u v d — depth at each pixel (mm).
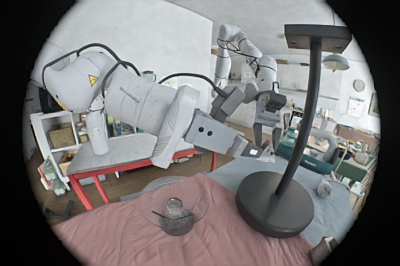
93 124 420
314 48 102
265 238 125
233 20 1738
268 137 3081
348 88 1618
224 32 475
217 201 207
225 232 145
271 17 1349
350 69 1451
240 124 4067
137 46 1285
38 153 1175
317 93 118
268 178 230
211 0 1215
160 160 117
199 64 2035
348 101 1684
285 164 328
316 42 97
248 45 407
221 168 315
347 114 1753
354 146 824
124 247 100
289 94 3002
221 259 103
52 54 76
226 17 1668
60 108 674
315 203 168
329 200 163
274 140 257
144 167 1590
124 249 97
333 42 79
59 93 83
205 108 2452
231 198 214
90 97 122
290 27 105
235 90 163
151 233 132
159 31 1382
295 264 75
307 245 95
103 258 75
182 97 102
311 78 119
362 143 1320
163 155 115
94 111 402
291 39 120
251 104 3540
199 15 1648
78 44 782
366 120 1351
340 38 65
